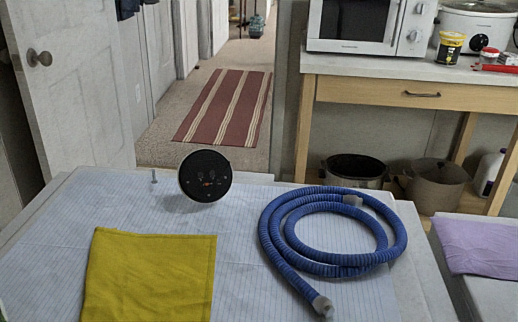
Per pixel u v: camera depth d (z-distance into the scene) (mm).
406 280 556
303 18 2022
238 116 3318
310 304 515
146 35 2906
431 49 1781
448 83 1558
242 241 612
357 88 1603
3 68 1521
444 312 545
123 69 2352
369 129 2284
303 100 1650
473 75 1494
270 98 3691
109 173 760
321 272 548
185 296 518
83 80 1801
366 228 648
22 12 1349
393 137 2294
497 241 670
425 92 1584
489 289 583
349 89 1608
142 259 571
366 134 2301
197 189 662
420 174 1950
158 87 3491
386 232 642
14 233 613
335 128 2302
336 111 2250
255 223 649
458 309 612
